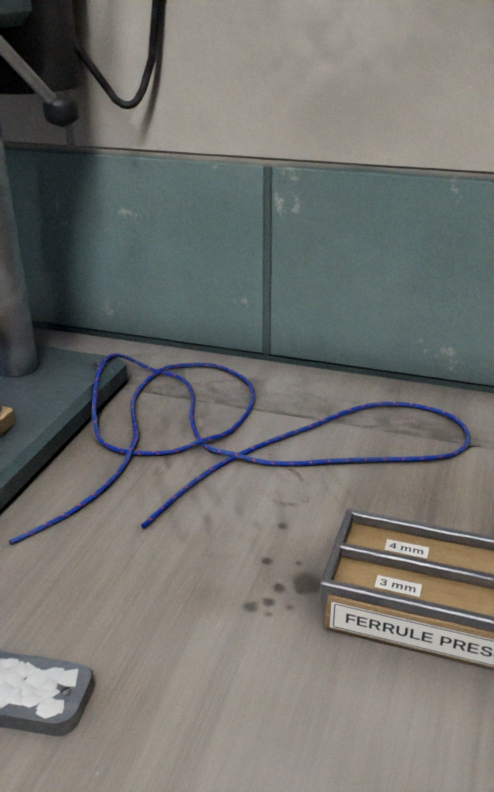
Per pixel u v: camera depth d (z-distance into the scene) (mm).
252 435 756
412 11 681
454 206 749
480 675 502
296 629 539
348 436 751
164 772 446
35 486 688
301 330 868
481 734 465
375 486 681
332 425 769
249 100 765
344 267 815
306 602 561
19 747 462
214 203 829
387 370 857
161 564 598
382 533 574
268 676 504
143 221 868
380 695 490
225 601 563
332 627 534
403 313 818
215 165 809
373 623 519
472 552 555
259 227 826
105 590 575
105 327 956
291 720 475
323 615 550
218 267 865
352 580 532
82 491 681
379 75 715
